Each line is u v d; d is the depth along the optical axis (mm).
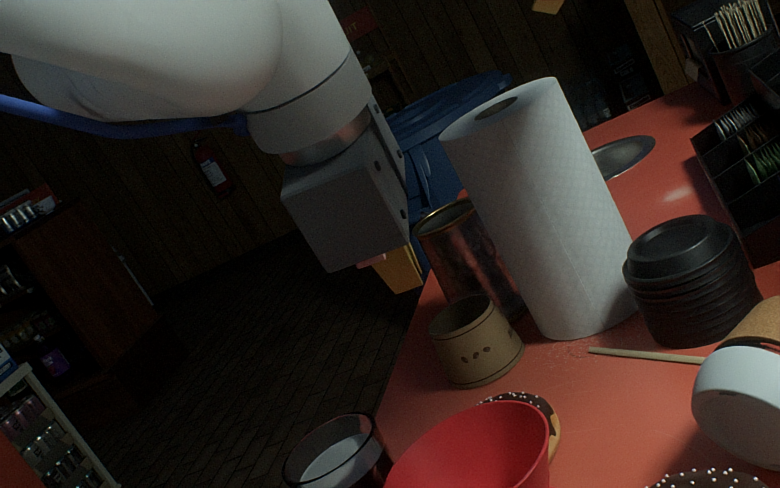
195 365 4580
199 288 6501
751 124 913
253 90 334
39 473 2924
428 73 5459
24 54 269
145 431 3986
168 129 410
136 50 287
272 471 2879
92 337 4236
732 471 468
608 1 5050
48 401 3079
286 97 418
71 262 4312
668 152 1113
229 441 3328
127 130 385
